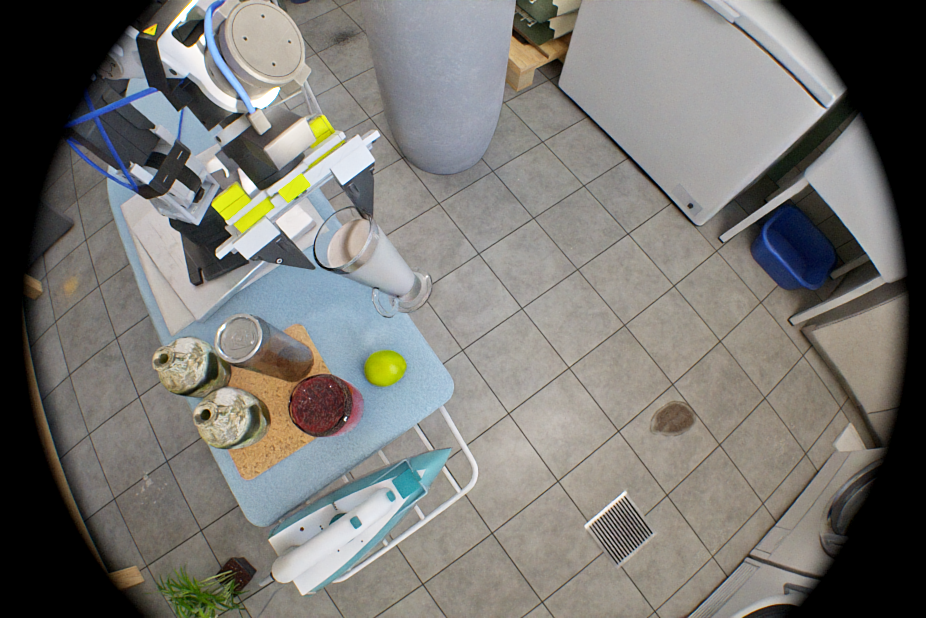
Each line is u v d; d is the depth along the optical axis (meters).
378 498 0.459
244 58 0.234
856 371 1.328
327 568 0.481
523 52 1.784
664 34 1.232
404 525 1.323
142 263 0.644
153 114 0.748
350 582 1.262
